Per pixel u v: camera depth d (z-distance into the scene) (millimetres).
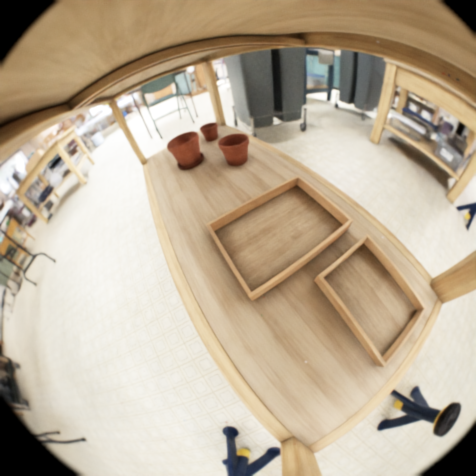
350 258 368
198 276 403
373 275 332
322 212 457
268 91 915
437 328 332
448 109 357
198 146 648
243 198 534
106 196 1179
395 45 90
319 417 177
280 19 95
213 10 58
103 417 233
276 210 482
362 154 1026
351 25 71
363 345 248
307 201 487
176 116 2231
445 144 552
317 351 270
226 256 381
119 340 510
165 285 656
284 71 810
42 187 2765
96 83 118
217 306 355
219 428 302
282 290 359
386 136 1215
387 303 286
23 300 593
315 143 1144
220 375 436
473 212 454
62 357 386
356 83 1199
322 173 930
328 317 307
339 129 1288
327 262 380
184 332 537
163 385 406
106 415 249
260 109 1015
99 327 540
